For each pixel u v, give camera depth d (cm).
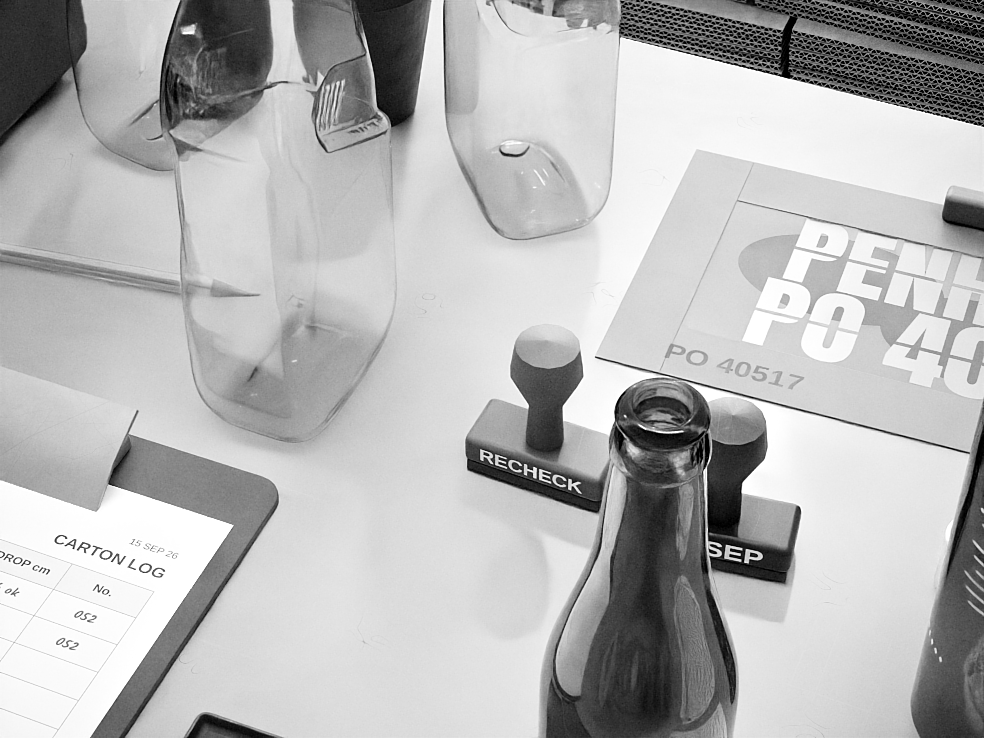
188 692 75.2
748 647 76.7
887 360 88.2
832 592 78.7
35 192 96.7
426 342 89.0
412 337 89.3
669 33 184.3
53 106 101.7
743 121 100.8
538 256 93.3
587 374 87.6
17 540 80.0
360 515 81.6
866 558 80.0
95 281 92.0
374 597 78.5
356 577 79.2
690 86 102.9
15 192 96.7
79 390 86.8
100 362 88.1
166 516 81.0
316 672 75.9
